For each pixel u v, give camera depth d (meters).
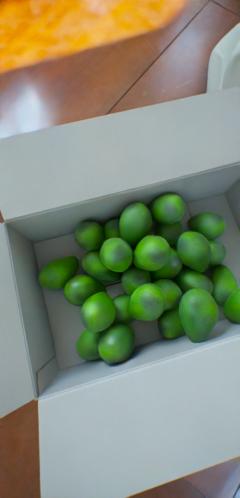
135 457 0.304
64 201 0.423
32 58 0.696
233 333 0.402
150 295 0.398
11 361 0.350
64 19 0.733
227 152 0.446
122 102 0.669
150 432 0.318
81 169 0.415
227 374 0.350
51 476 0.300
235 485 0.471
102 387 0.356
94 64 0.697
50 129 0.395
